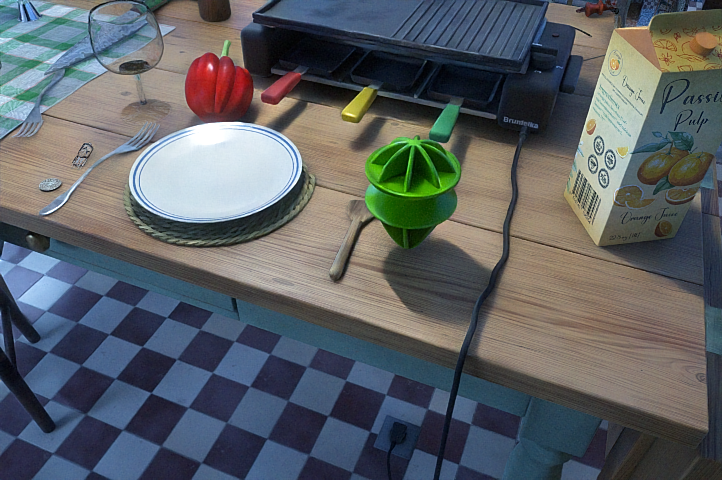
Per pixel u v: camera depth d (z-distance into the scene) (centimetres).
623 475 67.6
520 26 79.5
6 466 122.2
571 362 51.5
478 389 63.4
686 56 49.9
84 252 76.0
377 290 57.5
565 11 109.1
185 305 154.7
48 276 161.9
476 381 62.6
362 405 133.6
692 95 50.9
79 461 123.1
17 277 161.3
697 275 59.5
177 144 72.4
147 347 144.7
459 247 62.1
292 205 66.0
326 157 73.8
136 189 65.1
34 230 66.9
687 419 47.6
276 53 85.4
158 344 145.4
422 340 53.2
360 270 59.4
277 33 84.2
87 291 157.9
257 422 130.2
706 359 52.1
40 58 92.4
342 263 58.7
